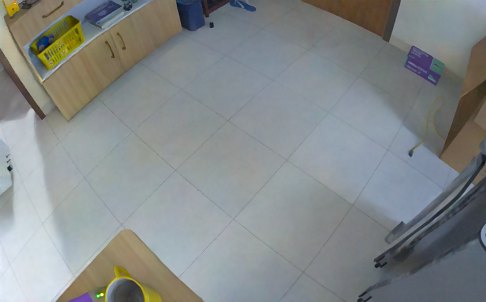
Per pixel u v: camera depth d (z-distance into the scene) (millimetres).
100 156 1574
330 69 1865
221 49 2001
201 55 1976
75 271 1219
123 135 1645
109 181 1488
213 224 1359
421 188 1404
